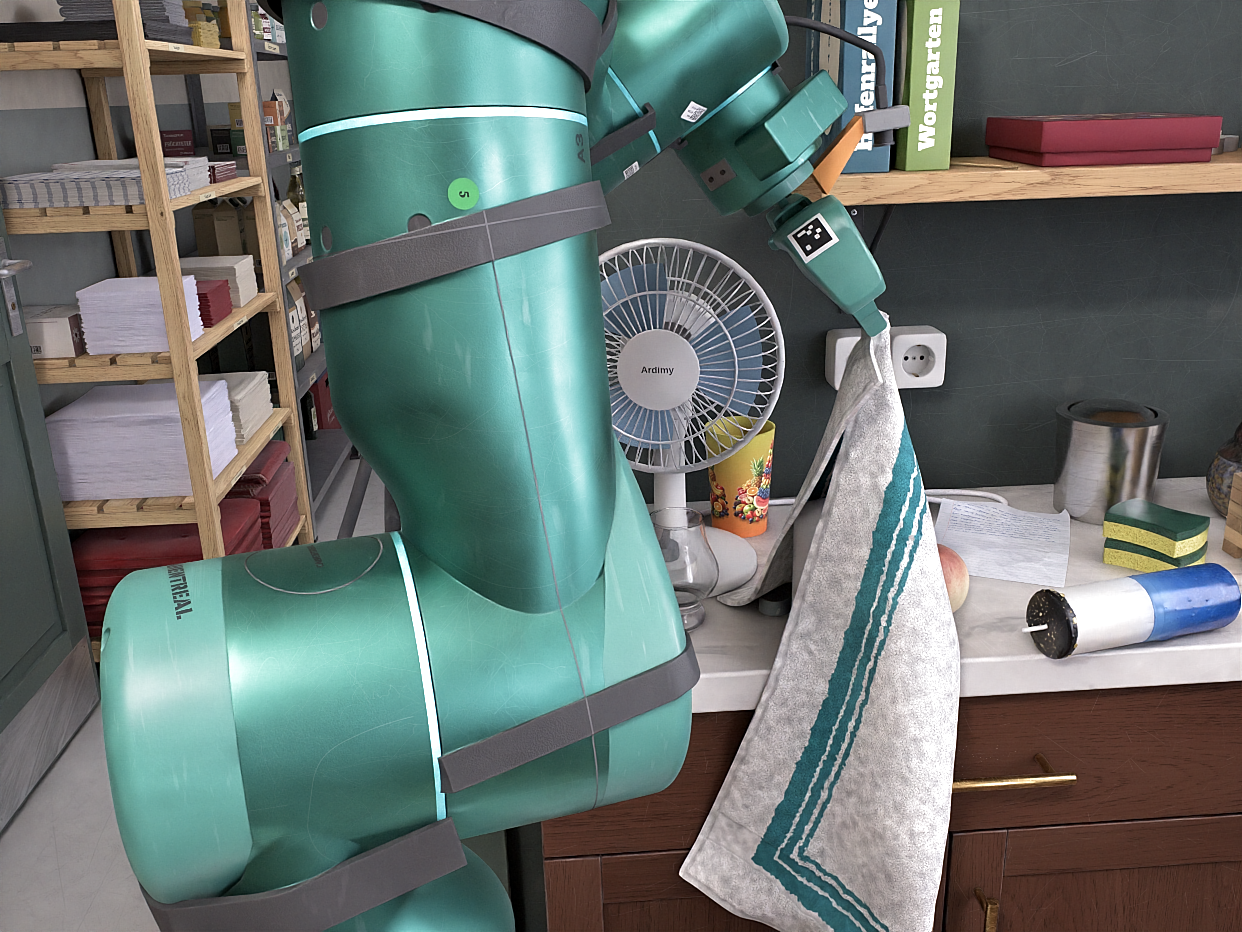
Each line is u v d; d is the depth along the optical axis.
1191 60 1.276
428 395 0.372
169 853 0.358
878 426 0.933
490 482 0.380
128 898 2.007
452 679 0.377
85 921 1.954
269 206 3.206
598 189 0.400
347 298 0.373
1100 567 1.184
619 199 1.285
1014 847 1.099
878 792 0.973
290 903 0.374
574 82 0.387
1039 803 1.084
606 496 0.408
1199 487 1.404
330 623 0.376
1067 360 1.382
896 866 0.970
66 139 2.943
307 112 0.375
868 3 1.054
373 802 0.374
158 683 0.355
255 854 0.370
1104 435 1.254
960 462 1.417
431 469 0.382
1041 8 1.247
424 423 0.374
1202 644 1.019
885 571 0.941
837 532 0.968
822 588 0.980
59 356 2.499
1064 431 1.296
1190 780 1.087
